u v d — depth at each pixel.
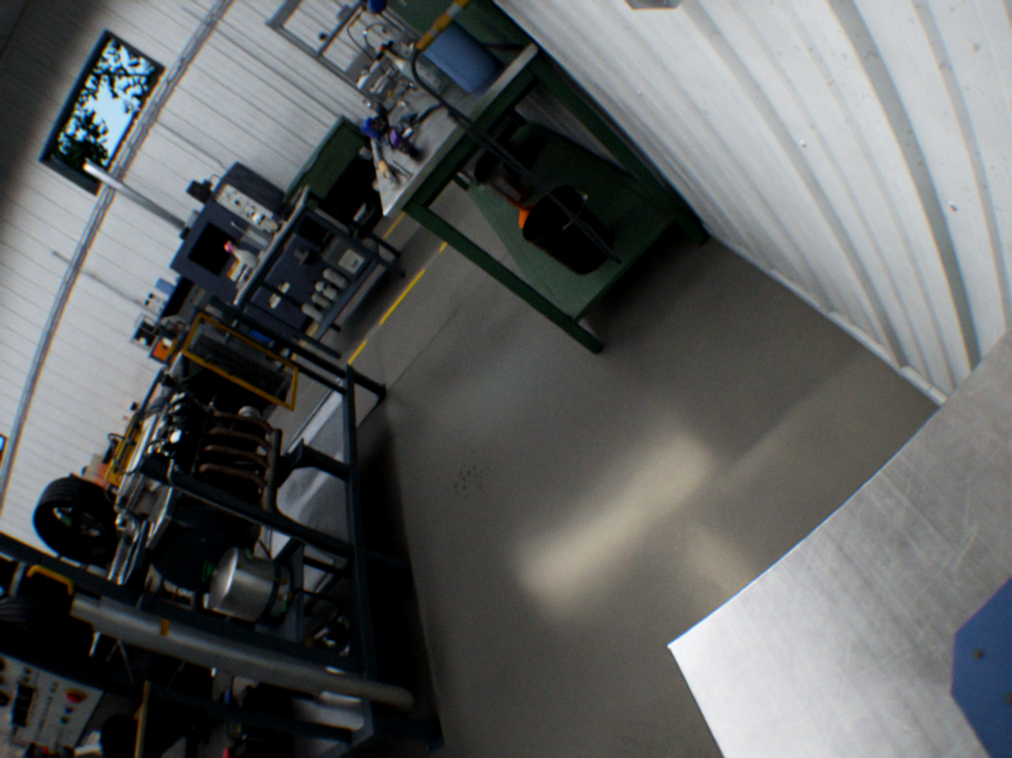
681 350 1.688
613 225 1.957
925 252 0.582
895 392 1.111
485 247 3.136
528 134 3.032
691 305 1.743
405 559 2.252
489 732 1.491
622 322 1.958
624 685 1.274
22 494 6.544
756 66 0.607
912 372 1.057
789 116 0.654
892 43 0.360
